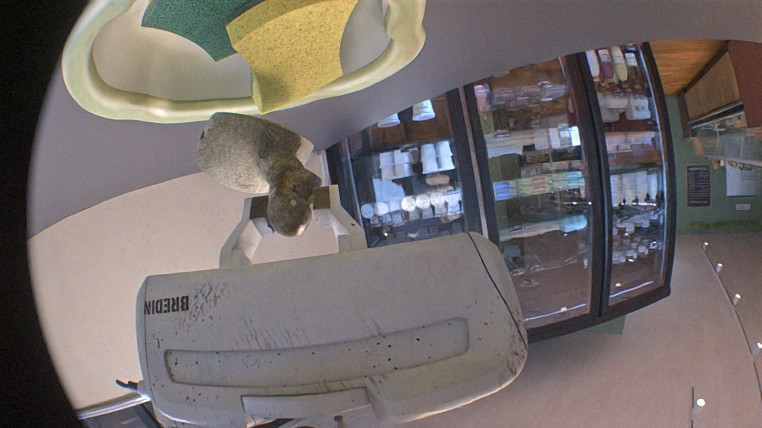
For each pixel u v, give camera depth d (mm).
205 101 122
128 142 170
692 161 3224
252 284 89
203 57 110
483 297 109
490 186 1131
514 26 235
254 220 116
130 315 321
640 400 1163
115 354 228
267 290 90
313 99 183
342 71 167
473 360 91
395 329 95
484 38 265
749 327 980
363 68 170
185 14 54
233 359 72
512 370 86
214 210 587
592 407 1319
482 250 121
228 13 75
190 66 103
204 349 67
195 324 71
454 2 183
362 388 79
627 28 203
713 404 683
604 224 1158
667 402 999
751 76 620
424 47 274
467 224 1170
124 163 209
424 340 97
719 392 727
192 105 113
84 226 203
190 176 518
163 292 71
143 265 386
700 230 3329
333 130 613
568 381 1672
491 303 106
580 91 1031
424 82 407
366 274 104
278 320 85
